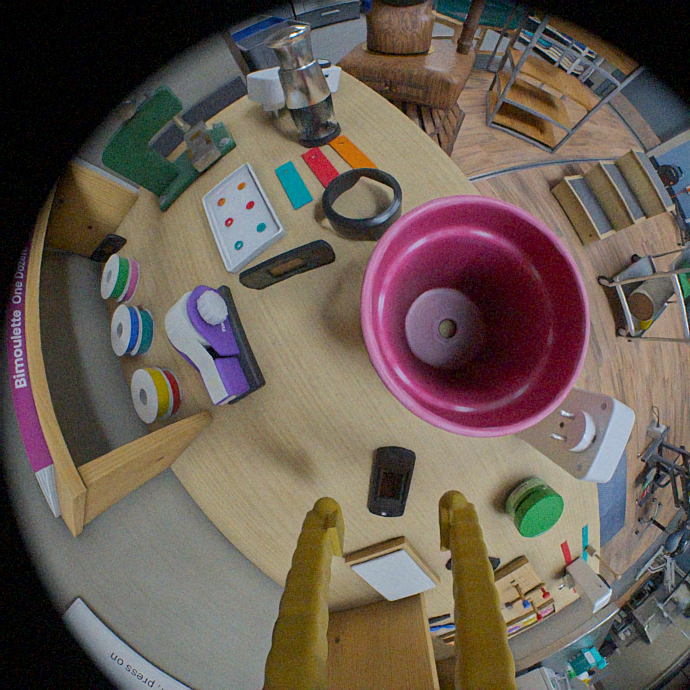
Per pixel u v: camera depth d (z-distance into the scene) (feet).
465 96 2.150
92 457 0.365
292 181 0.581
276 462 0.808
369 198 0.635
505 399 0.494
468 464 0.861
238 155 0.509
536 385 0.473
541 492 0.772
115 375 0.603
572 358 0.394
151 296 0.609
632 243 3.024
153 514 0.565
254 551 0.905
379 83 0.807
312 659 0.171
